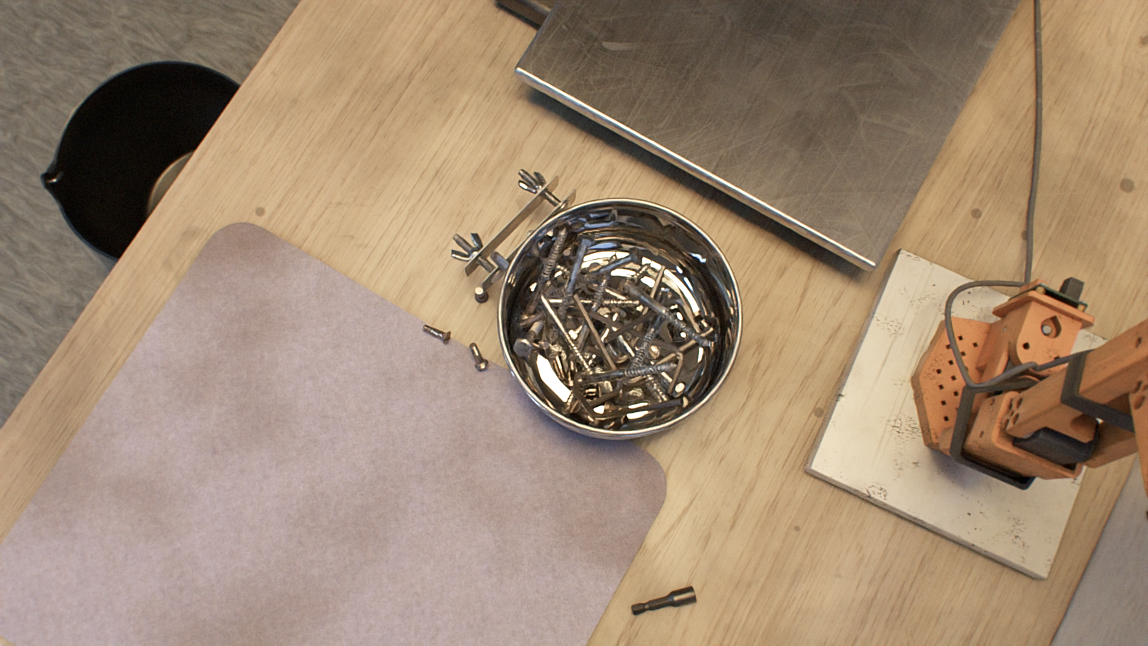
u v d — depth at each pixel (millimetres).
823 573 622
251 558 613
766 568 622
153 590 608
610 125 637
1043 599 621
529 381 635
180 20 1662
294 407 632
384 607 608
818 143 635
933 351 621
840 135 636
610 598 612
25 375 1538
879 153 634
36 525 614
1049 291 570
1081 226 671
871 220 625
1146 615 546
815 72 644
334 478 623
